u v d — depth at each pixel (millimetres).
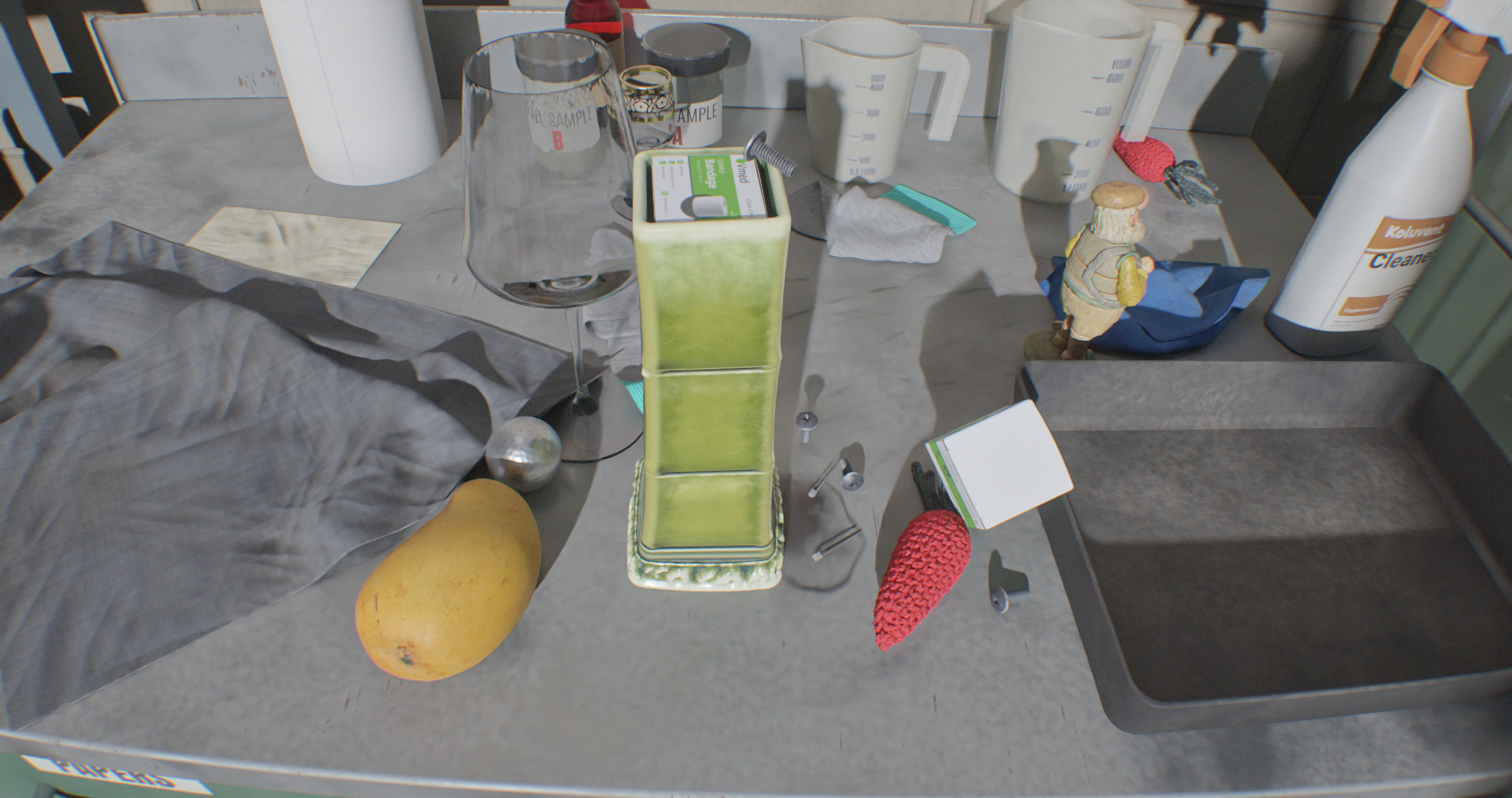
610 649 427
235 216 686
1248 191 764
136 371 544
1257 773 386
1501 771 380
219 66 810
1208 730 402
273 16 628
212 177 730
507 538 412
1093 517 489
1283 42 842
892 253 657
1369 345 604
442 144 755
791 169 332
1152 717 371
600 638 431
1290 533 483
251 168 741
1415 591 454
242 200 704
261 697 400
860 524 486
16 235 666
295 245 658
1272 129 913
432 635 373
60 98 838
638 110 629
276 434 518
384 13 641
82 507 472
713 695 411
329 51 639
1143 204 489
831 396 558
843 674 421
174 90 827
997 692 416
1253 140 924
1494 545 468
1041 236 697
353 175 715
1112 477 511
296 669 412
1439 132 479
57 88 832
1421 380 530
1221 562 468
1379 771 384
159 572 444
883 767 389
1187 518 490
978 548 477
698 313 335
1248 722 392
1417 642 431
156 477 490
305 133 703
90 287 597
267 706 397
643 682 415
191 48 796
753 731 399
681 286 325
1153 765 390
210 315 569
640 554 445
